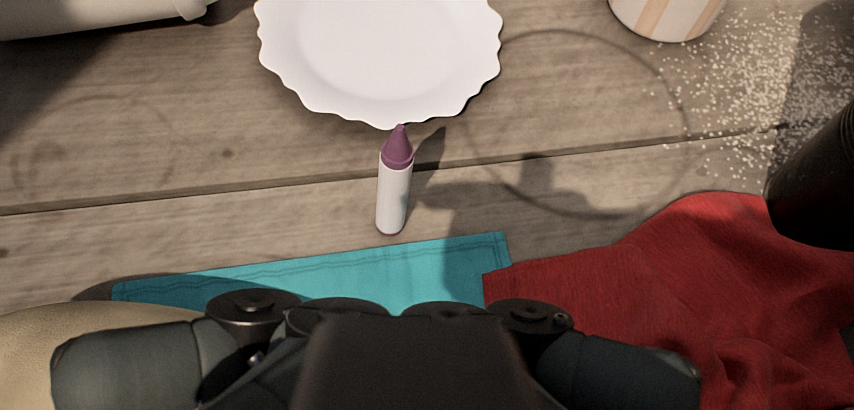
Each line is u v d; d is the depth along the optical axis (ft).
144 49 1.367
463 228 1.255
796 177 1.262
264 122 1.317
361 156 1.306
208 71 1.360
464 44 1.456
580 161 1.367
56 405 0.317
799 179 1.251
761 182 1.398
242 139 1.290
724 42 1.591
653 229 1.280
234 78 1.360
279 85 1.366
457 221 1.261
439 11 1.498
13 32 1.256
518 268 1.217
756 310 1.232
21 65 1.309
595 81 1.482
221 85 1.347
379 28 1.449
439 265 1.206
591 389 0.348
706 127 1.454
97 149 1.239
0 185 1.181
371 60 1.402
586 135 1.404
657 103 1.472
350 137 1.326
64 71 1.315
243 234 1.194
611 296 1.177
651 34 1.536
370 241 1.217
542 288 1.202
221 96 1.334
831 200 1.176
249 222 1.207
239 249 1.179
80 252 1.142
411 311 0.371
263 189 1.244
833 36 1.643
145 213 1.191
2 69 1.299
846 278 1.138
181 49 1.379
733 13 1.645
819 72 1.577
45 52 1.331
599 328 1.145
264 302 0.371
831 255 1.155
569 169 1.354
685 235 1.292
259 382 0.282
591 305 1.177
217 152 1.269
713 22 1.564
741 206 1.296
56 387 0.314
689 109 1.474
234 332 0.348
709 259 1.273
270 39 1.366
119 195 1.205
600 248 1.244
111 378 0.313
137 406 0.321
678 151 1.412
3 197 1.171
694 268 1.261
